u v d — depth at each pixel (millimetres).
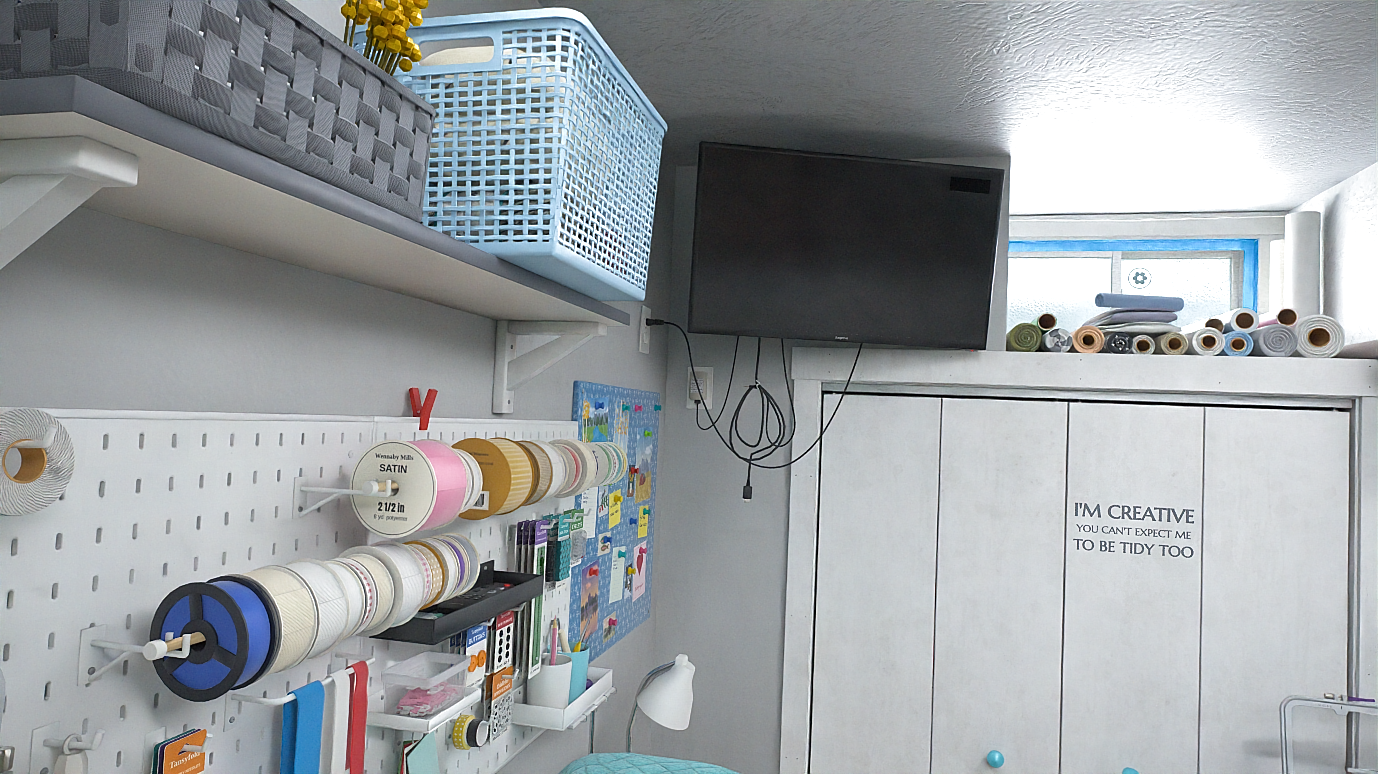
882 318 2008
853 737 2155
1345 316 2178
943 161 2163
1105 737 2016
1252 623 1955
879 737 2140
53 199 489
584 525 1689
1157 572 2008
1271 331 1988
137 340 700
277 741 847
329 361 938
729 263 1940
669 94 1821
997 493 2102
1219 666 1967
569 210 940
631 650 2074
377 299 1020
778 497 2220
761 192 1931
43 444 542
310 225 681
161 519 704
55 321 632
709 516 2261
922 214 1991
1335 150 1988
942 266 2013
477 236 890
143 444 685
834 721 2168
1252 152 2026
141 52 465
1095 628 2034
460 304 1149
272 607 674
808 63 1635
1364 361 1903
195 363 759
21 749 596
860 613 2166
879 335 2012
